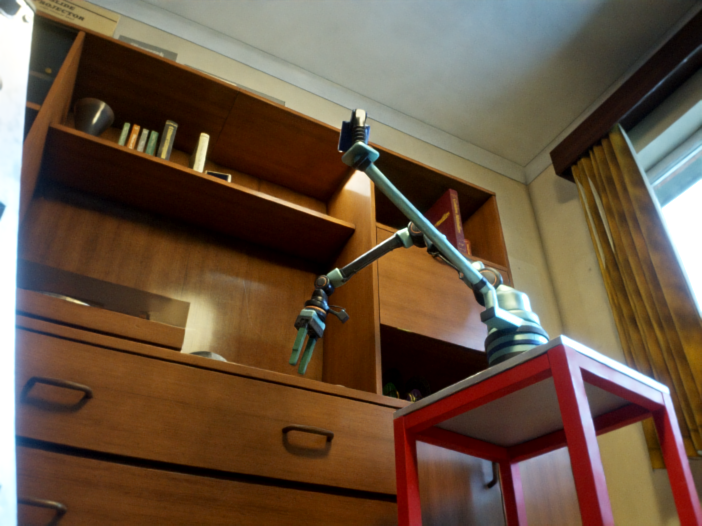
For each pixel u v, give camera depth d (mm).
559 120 2967
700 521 995
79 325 1185
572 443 888
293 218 1961
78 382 1106
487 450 1346
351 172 2201
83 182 1815
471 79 2765
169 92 1927
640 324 2132
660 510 2022
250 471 1177
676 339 1981
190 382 1215
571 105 2888
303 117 2015
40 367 1085
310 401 1327
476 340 1846
